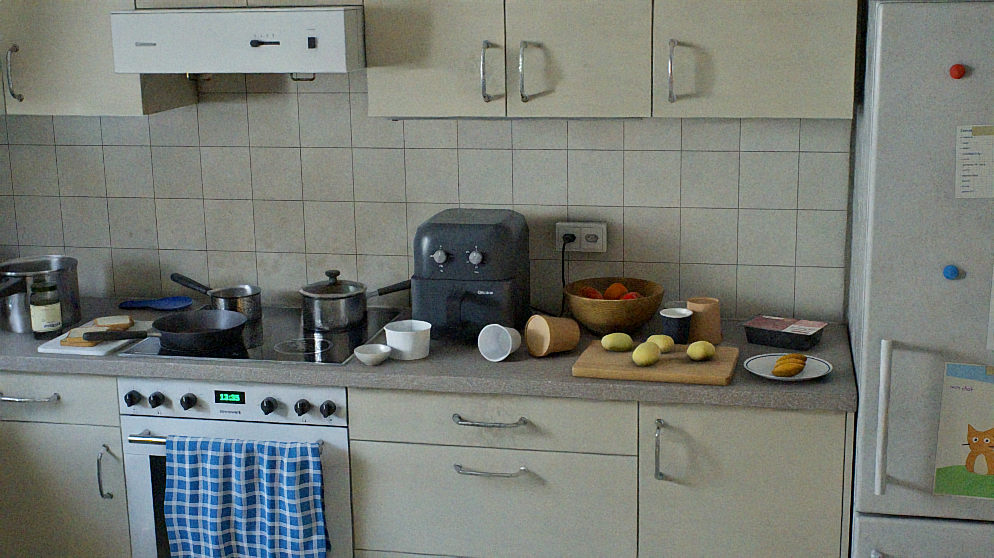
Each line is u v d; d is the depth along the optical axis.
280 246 3.760
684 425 3.018
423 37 3.202
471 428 3.131
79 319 3.634
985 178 2.683
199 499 3.260
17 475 3.429
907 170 2.713
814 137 3.381
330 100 3.633
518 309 3.367
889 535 2.891
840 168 3.385
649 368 3.033
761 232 3.463
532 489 3.132
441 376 3.081
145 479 3.348
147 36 3.203
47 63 3.427
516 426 3.068
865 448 2.859
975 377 2.775
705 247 3.503
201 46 3.179
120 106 3.410
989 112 2.655
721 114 3.092
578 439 3.080
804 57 3.024
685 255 3.519
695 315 3.295
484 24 3.163
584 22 3.112
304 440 3.229
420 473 3.185
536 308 3.610
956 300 2.750
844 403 2.893
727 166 3.444
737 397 2.941
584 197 3.543
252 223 3.763
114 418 3.330
